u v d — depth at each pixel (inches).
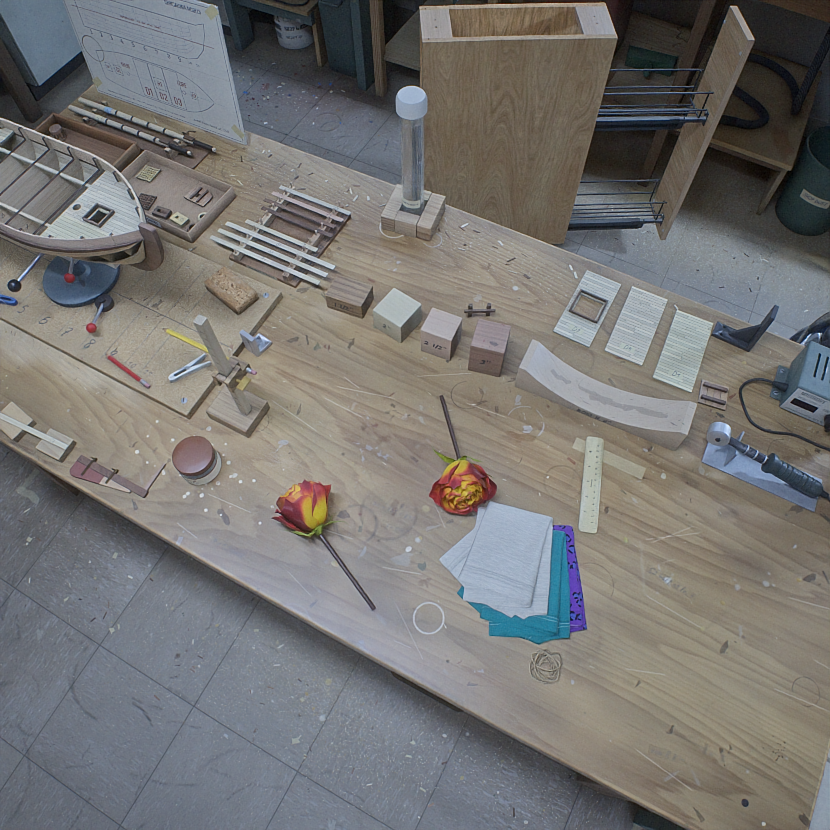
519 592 35.98
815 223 87.89
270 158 53.41
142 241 36.51
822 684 34.52
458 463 37.89
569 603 36.20
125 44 51.07
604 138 99.70
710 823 31.57
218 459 40.02
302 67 108.26
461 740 61.60
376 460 40.91
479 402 42.75
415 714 62.70
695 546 38.21
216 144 54.29
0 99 106.02
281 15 101.78
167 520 39.17
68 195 40.48
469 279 47.41
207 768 60.49
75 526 71.59
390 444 41.41
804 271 87.58
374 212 50.50
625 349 44.38
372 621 36.40
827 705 34.01
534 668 34.82
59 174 39.18
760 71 90.62
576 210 92.70
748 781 32.41
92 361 43.59
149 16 47.54
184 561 69.77
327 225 48.49
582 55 61.12
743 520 38.90
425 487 40.06
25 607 67.45
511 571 36.66
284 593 37.14
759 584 37.11
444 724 62.27
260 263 47.80
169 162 52.08
